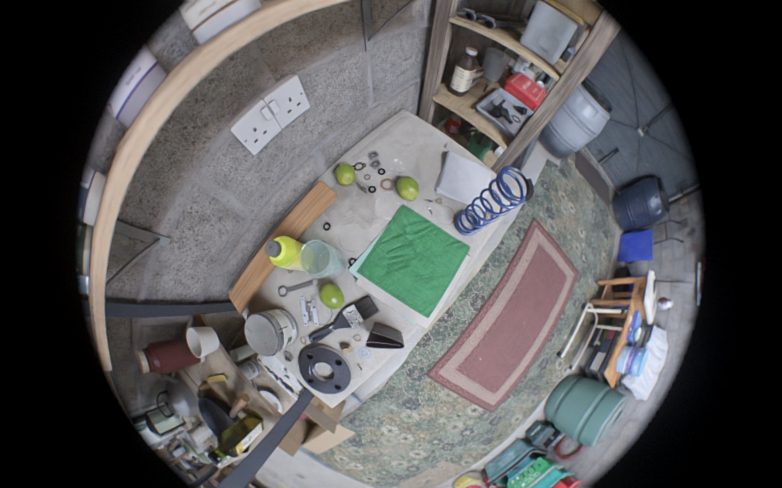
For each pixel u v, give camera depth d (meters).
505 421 1.015
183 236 0.248
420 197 0.543
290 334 0.421
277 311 0.440
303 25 0.158
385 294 0.486
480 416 1.048
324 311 0.483
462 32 0.400
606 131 1.115
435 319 1.231
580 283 1.252
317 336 0.457
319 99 0.338
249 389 0.303
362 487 0.835
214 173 0.250
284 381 0.630
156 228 0.172
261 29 0.052
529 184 0.268
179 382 0.250
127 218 0.097
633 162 0.941
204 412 0.240
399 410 1.085
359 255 0.512
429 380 1.138
